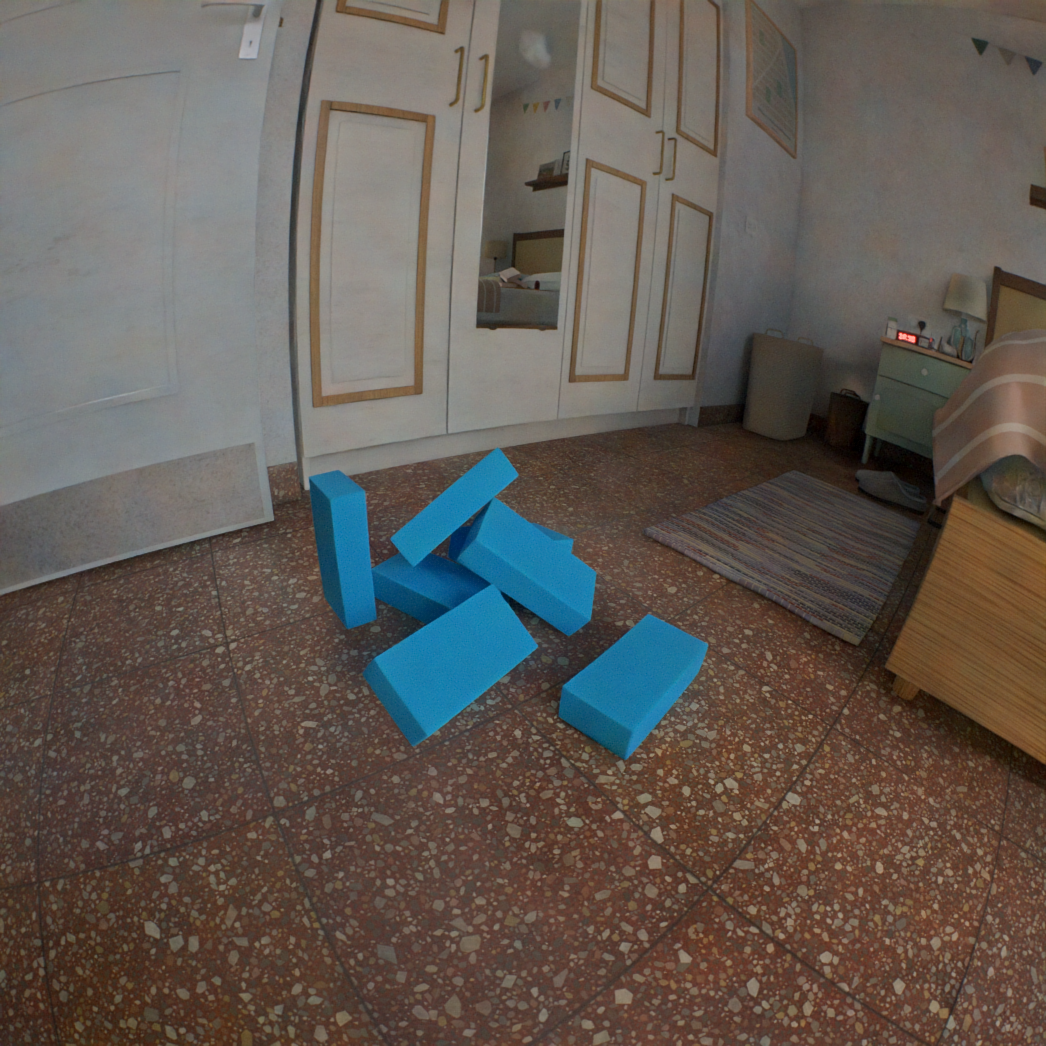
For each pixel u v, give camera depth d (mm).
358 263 947
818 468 1646
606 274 1407
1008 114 885
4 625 487
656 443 1691
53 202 401
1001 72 786
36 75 242
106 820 306
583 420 1677
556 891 354
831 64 1488
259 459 858
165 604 644
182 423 729
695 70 1261
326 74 694
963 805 376
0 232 346
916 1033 164
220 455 801
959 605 456
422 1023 234
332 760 457
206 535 832
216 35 438
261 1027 196
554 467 1359
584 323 1435
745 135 1541
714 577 870
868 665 638
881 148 1516
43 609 555
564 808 437
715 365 1950
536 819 423
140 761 386
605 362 1548
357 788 431
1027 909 217
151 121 456
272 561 802
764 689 600
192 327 678
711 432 1951
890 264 1725
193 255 626
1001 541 399
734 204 1654
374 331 1039
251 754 441
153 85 420
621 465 1424
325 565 666
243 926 271
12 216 351
